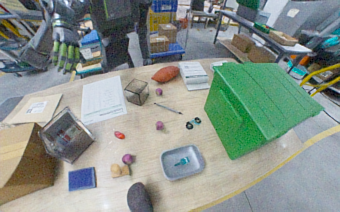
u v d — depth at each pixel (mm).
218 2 3172
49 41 356
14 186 244
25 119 466
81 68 1838
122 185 378
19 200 310
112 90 621
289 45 1412
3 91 1743
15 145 281
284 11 2466
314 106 343
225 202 1058
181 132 506
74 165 395
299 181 1141
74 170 376
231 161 444
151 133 497
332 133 1579
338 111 1912
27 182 263
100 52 1894
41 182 298
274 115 303
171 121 534
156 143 474
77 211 308
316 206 1008
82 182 355
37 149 318
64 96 587
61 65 277
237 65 431
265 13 1785
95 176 384
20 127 316
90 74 2050
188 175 385
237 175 413
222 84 397
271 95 351
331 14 2301
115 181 383
